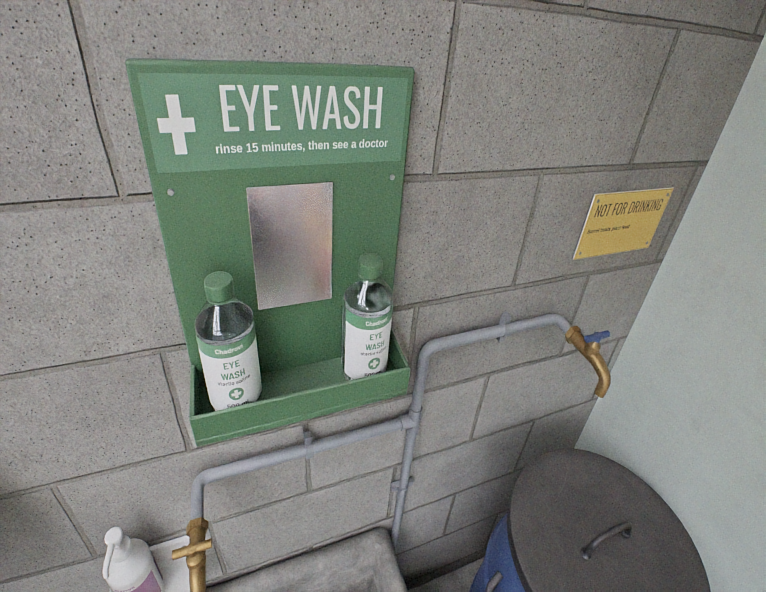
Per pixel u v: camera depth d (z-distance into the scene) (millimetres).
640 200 787
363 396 618
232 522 827
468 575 1294
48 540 670
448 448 990
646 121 697
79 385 552
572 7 543
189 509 759
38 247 450
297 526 920
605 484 880
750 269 766
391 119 515
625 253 863
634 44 609
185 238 494
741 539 828
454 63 523
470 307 766
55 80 384
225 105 438
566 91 607
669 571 752
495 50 534
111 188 449
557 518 812
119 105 414
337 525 981
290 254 554
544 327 886
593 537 789
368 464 899
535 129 620
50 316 492
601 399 1149
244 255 533
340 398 602
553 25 546
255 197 498
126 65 390
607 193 743
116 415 598
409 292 691
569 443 1242
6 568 666
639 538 795
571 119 636
